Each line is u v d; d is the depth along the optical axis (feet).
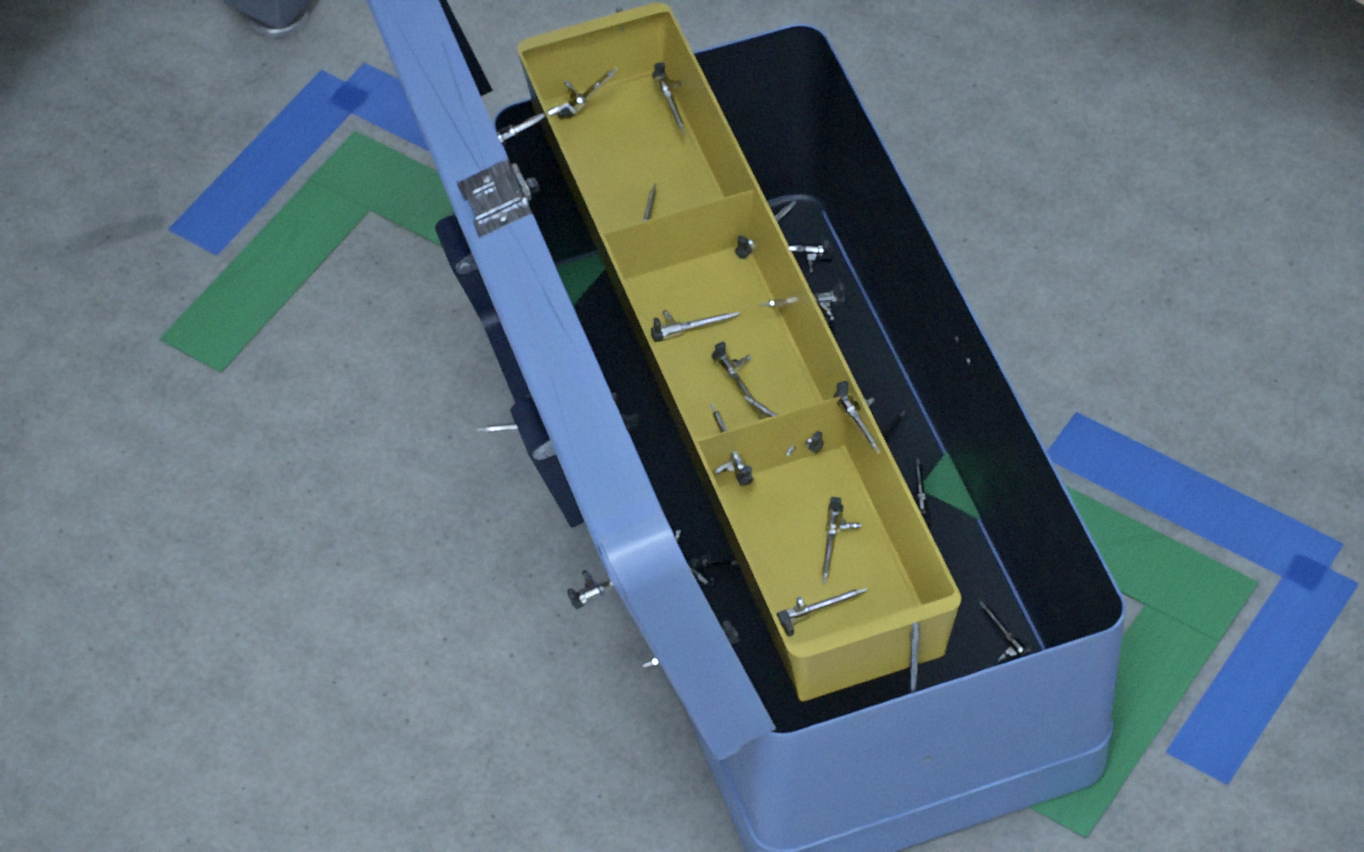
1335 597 6.528
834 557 5.951
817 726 5.781
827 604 5.873
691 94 6.488
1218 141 7.220
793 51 6.792
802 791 5.931
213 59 7.406
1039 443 6.123
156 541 6.658
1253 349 6.893
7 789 6.332
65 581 6.606
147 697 6.447
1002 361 6.885
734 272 6.329
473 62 6.500
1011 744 6.066
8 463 6.775
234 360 6.918
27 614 6.562
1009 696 5.932
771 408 6.143
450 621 6.538
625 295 6.143
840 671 5.736
